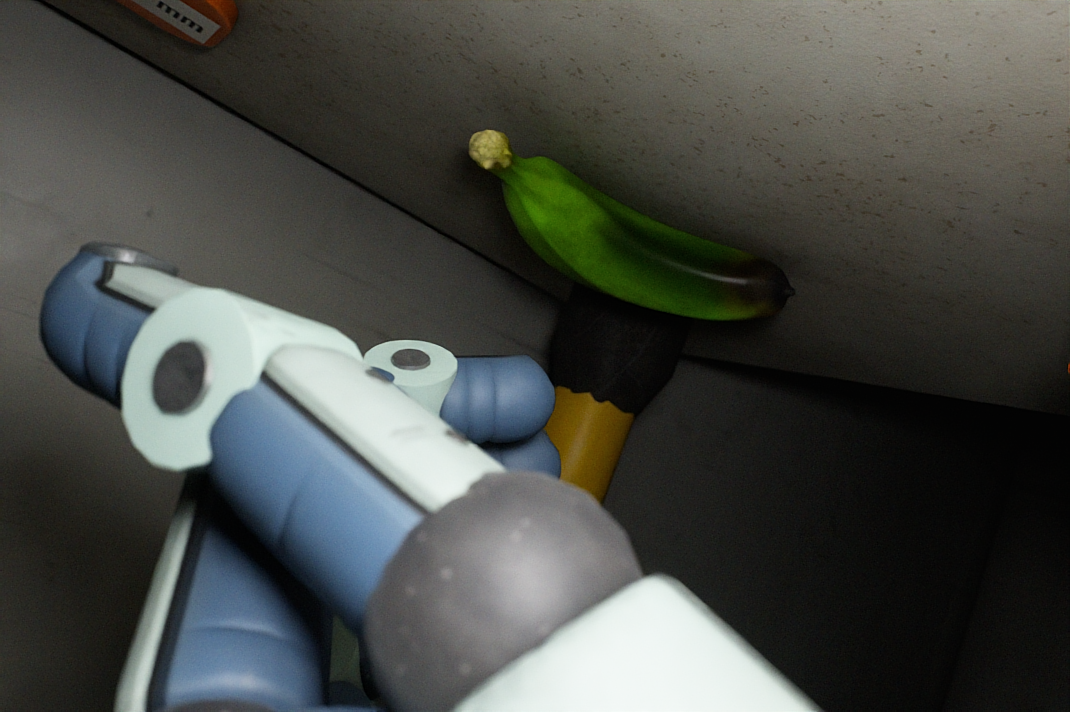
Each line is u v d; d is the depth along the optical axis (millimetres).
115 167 267
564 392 274
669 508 469
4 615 264
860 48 113
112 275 64
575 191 192
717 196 184
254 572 58
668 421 458
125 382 58
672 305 212
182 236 283
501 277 372
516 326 381
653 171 184
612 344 264
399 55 175
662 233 211
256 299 302
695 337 335
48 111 252
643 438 447
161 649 52
